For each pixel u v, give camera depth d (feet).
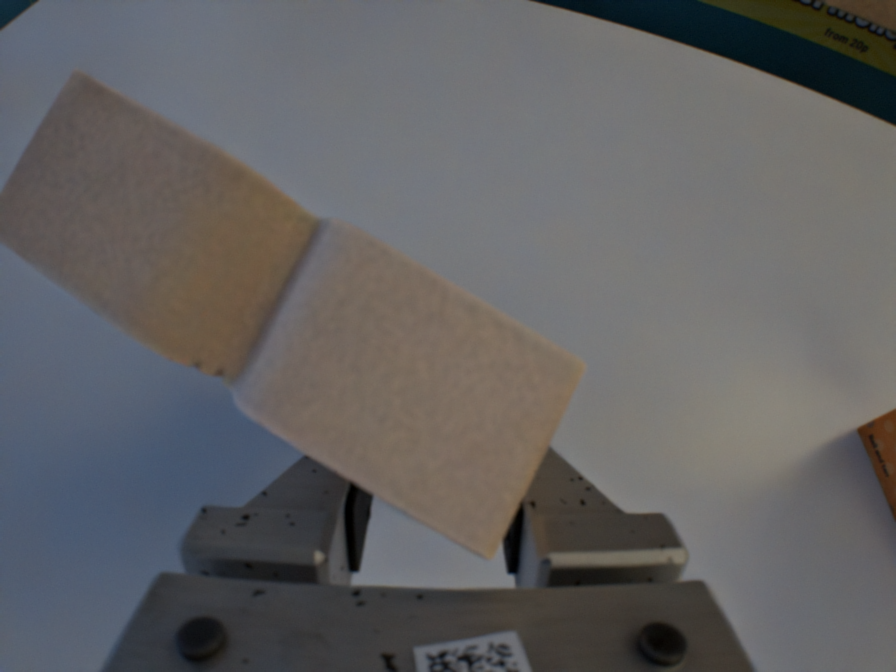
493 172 1.145
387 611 0.208
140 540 0.750
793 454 0.873
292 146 1.155
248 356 0.250
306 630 0.196
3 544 0.721
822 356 0.972
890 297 1.057
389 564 0.763
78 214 0.226
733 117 1.306
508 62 1.345
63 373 0.870
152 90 1.242
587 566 0.246
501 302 0.988
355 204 1.082
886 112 1.963
